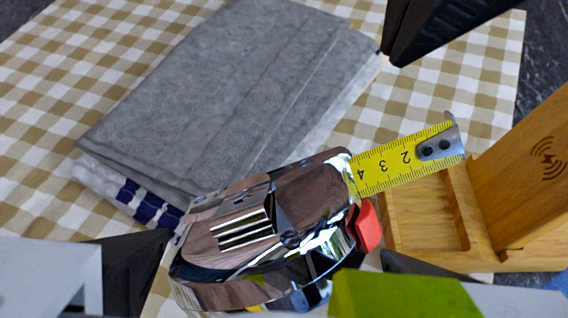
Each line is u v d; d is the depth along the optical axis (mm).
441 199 327
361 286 67
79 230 335
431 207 323
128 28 499
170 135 357
